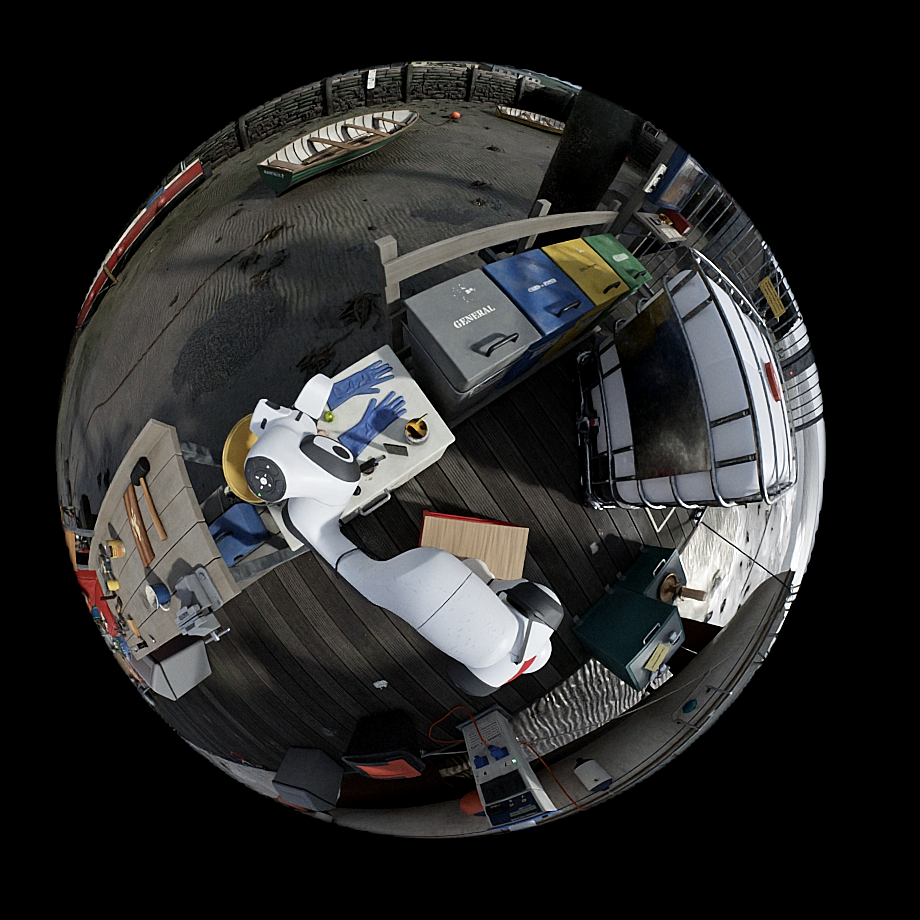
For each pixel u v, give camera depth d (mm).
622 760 473
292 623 1274
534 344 1008
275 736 1015
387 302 907
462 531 1016
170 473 576
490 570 998
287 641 1245
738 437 516
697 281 586
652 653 824
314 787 546
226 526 967
